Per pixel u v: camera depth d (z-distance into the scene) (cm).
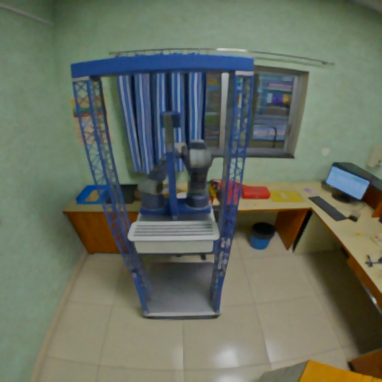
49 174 152.0
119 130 182.2
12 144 107.9
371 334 116.0
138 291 124.3
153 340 128.4
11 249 104.6
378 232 139.0
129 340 126.7
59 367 96.3
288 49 141.1
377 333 115.4
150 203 124.4
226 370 106.3
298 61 147.5
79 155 194.4
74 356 107.4
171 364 110.7
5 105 95.7
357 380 47.2
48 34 113.6
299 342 122.3
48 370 91.9
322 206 173.8
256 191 187.4
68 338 120.6
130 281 181.7
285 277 185.5
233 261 208.2
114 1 109.6
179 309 140.4
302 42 136.3
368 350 103.6
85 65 52.7
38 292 121.4
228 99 70.1
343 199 185.4
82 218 176.0
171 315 136.0
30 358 87.8
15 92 101.4
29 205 126.9
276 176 220.1
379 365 70.3
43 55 117.6
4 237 100.2
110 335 128.9
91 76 56.8
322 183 222.6
